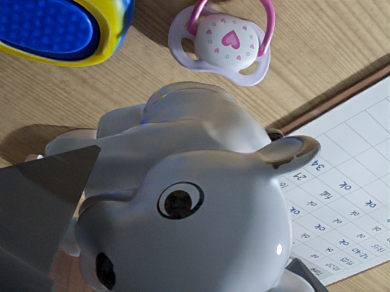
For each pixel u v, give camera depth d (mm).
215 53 289
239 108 151
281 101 361
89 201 118
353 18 307
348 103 355
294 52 328
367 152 393
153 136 131
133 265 96
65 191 90
